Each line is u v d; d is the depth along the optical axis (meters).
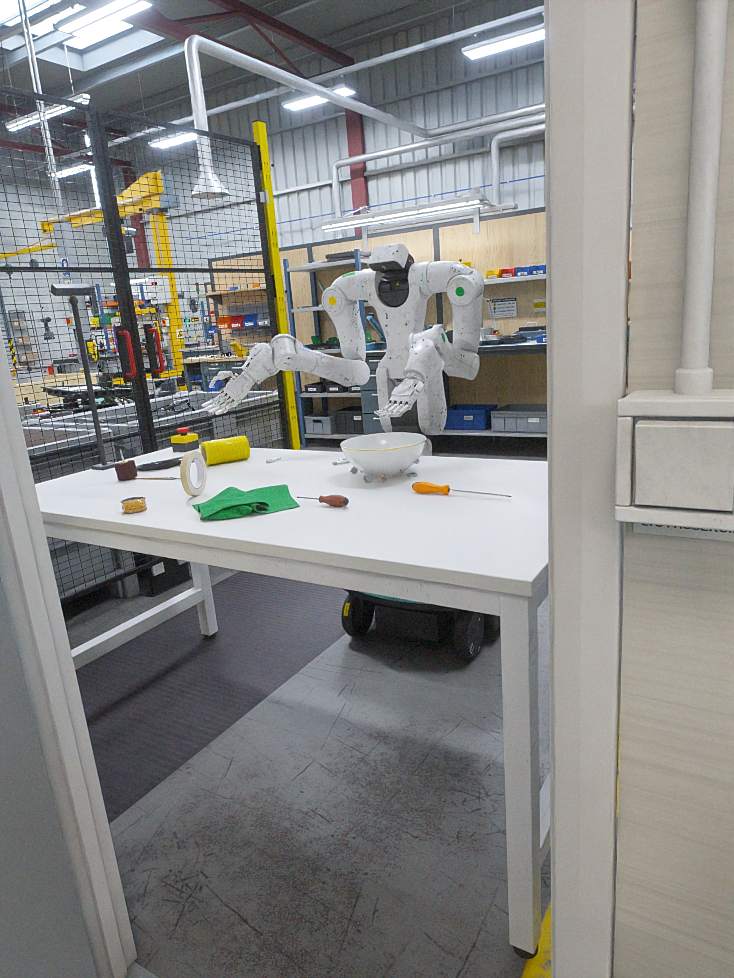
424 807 1.671
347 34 10.608
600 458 0.479
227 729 2.061
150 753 1.968
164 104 13.445
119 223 2.812
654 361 0.453
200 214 13.984
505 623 1.093
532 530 1.266
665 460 0.416
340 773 1.821
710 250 0.399
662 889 0.557
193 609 2.948
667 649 0.501
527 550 1.167
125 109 13.357
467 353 2.168
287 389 3.764
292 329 6.167
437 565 1.133
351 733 1.991
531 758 1.143
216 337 10.948
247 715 2.126
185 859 1.570
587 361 0.466
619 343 0.452
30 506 1.072
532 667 1.109
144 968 1.310
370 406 5.655
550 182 0.453
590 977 0.608
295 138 12.414
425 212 5.275
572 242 0.452
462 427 5.601
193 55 6.438
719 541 0.462
